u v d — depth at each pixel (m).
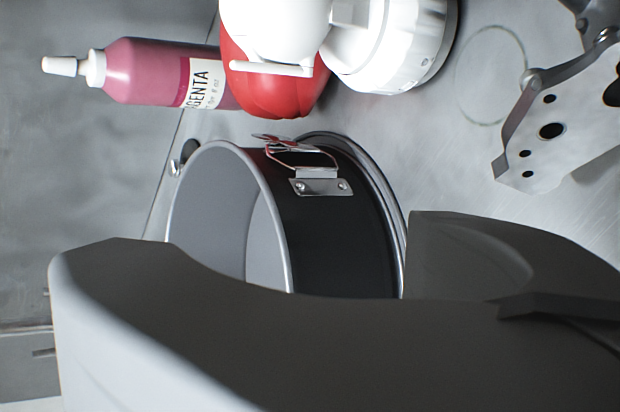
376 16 0.337
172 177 0.688
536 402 0.077
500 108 0.337
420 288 0.164
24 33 0.583
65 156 0.707
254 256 0.555
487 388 0.079
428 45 0.346
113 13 0.603
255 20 0.314
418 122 0.392
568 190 0.302
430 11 0.339
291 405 0.075
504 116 0.335
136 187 0.784
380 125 0.423
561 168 0.263
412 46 0.342
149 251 0.132
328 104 0.475
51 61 0.502
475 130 0.352
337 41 0.359
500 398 0.077
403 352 0.087
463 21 0.358
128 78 0.516
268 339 0.090
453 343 0.090
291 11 0.310
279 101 0.442
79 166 0.725
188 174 0.498
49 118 0.662
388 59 0.347
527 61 0.321
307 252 0.377
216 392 0.078
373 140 0.430
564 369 0.084
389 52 0.344
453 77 0.366
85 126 0.688
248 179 0.529
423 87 0.387
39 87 0.631
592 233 0.291
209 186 0.519
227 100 0.569
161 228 0.792
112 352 0.093
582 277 0.112
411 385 0.080
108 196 0.777
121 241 0.147
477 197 0.352
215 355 0.085
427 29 0.341
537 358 0.086
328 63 0.377
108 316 0.096
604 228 0.286
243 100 0.457
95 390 0.101
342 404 0.076
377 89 0.368
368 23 0.341
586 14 0.228
